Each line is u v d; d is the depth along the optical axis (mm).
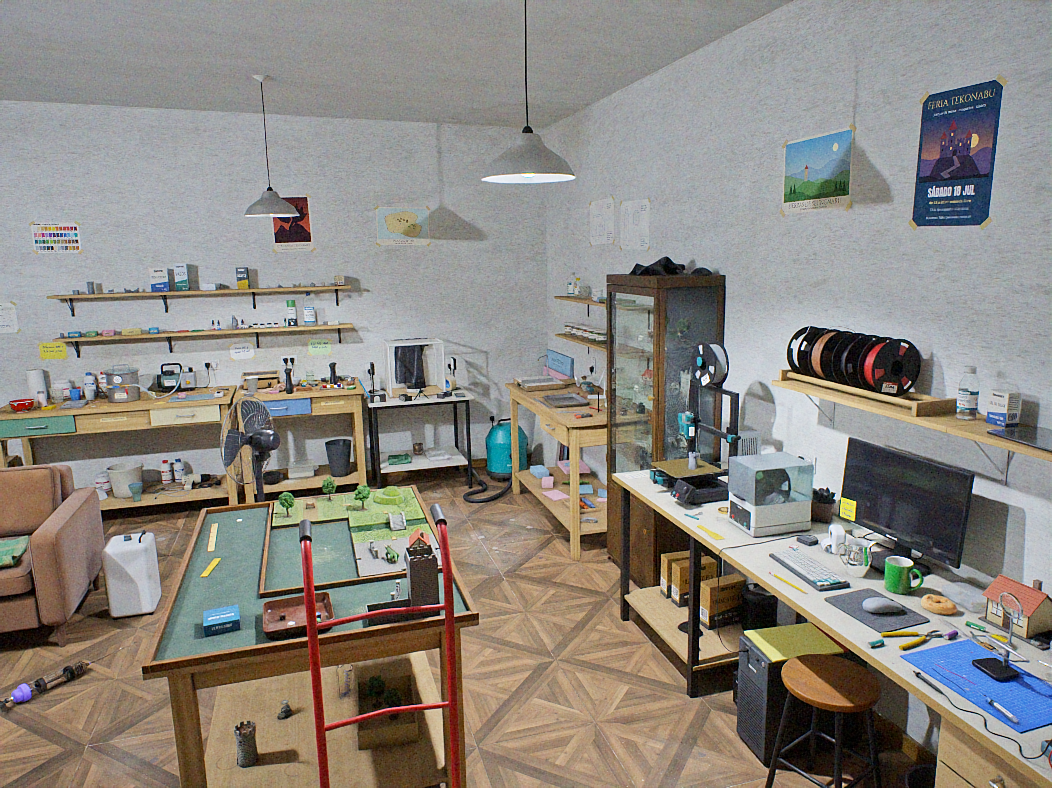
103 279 5367
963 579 2406
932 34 2384
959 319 2365
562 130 5692
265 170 5549
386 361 5859
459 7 3115
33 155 5115
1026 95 2096
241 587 2468
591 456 5606
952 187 2352
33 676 3340
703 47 3692
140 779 2665
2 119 5030
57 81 4472
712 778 2606
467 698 3104
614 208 4868
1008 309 2198
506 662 3368
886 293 2653
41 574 3441
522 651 3458
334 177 5696
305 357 5864
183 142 5363
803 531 2836
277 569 2603
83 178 5224
